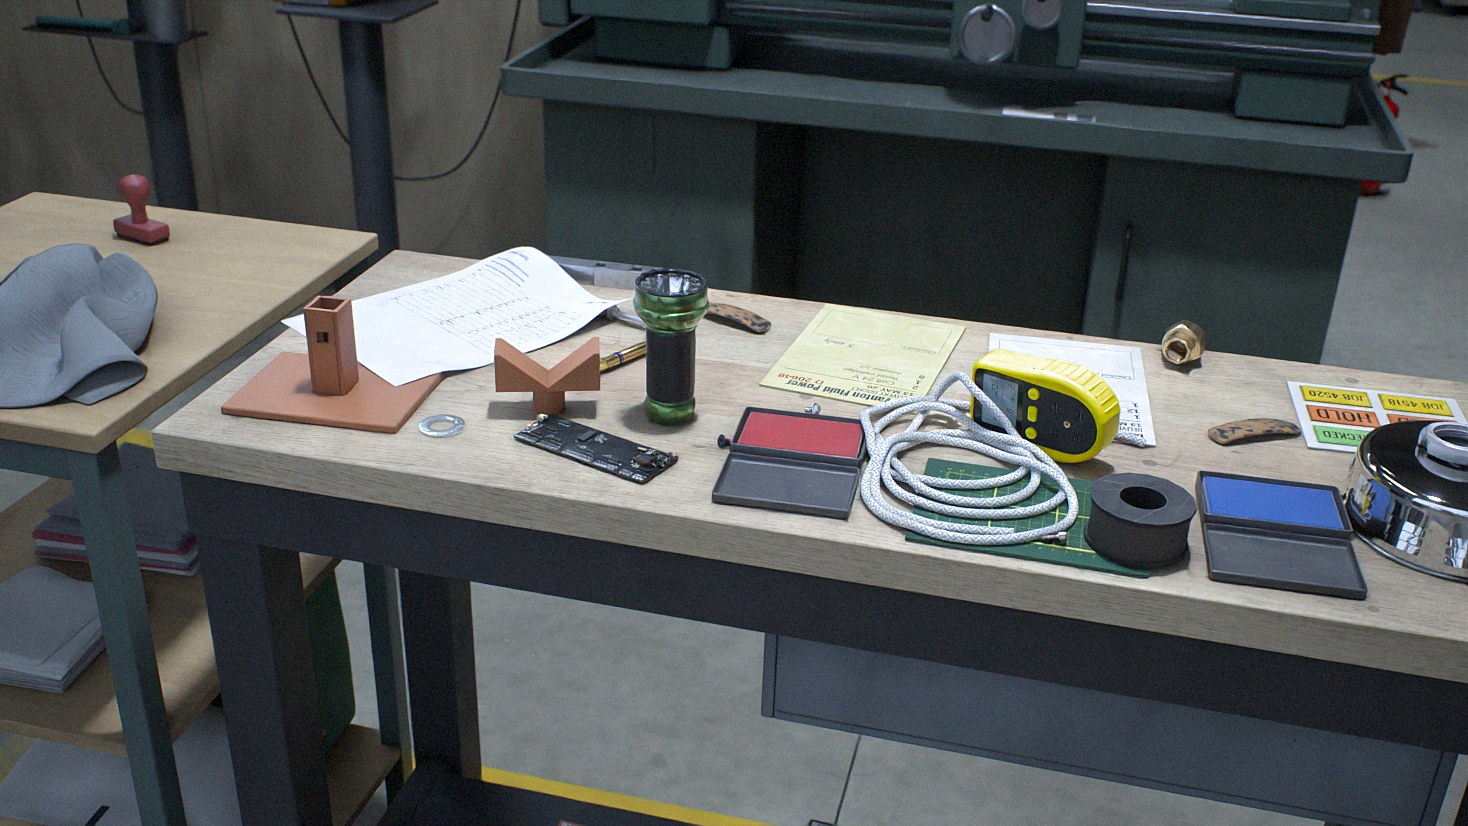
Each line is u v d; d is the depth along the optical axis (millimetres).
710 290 1549
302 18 3421
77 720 1433
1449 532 1072
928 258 3022
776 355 1406
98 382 1287
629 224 2695
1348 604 1052
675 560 1170
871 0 2581
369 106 3083
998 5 2458
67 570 1666
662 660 2374
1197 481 1184
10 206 1718
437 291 1523
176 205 3396
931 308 3069
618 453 1213
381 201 3183
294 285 1528
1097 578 1073
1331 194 2359
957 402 1310
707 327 1461
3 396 1273
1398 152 2233
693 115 2572
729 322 1474
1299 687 1079
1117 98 2616
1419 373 3464
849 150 2964
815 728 2233
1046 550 1098
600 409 1293
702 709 2265
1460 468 1116
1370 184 4643
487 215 3525
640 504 1148
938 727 1258
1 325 1328
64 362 1296
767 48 2884
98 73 3624
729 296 1535
